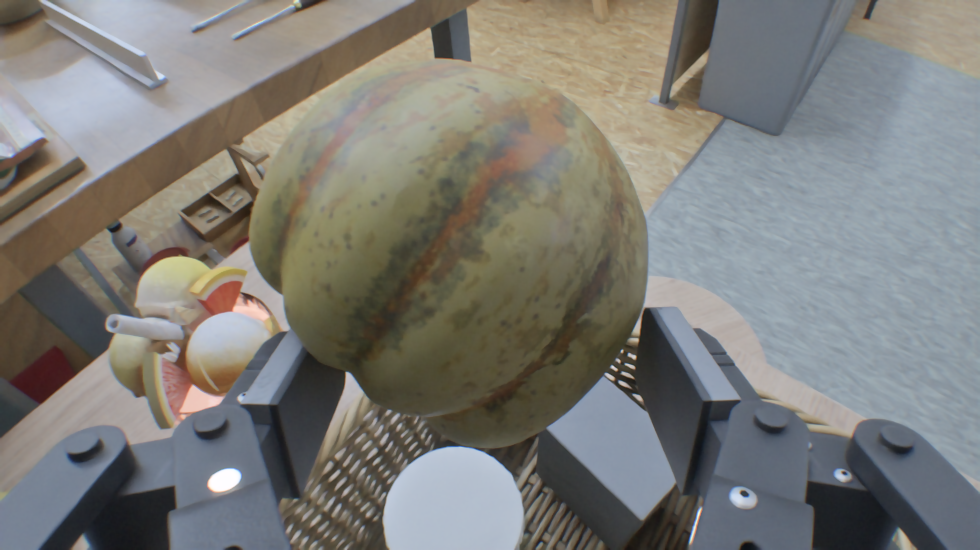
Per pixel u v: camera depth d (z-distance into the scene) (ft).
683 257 4.620
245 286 1.496
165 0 2.147
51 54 1.903
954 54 6.999
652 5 8.084
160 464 0.245
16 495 0.199
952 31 7.524
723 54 5.471
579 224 0.302
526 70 6.857
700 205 5.038
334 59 1.751
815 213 4.896
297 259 0.290
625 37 7.371
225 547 0.167
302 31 1.780
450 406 0.306
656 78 6.596
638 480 0.796
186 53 1.750
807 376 3.789
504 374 0.302
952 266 4.374
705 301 2.525
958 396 3.562
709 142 5.677
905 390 3.641
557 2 8.271
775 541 0.167
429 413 0.310
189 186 5.684
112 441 0.236
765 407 0.253
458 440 0.342
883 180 5.170
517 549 0.732
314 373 0.334
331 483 0.853
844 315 4.118
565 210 0.296
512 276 0.278
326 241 0.277
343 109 0.317
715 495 0.188
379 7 1.869
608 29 7.558
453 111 0.292
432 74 0.327
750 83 5.487
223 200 4.549
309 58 1.670
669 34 7.398
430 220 0.273
